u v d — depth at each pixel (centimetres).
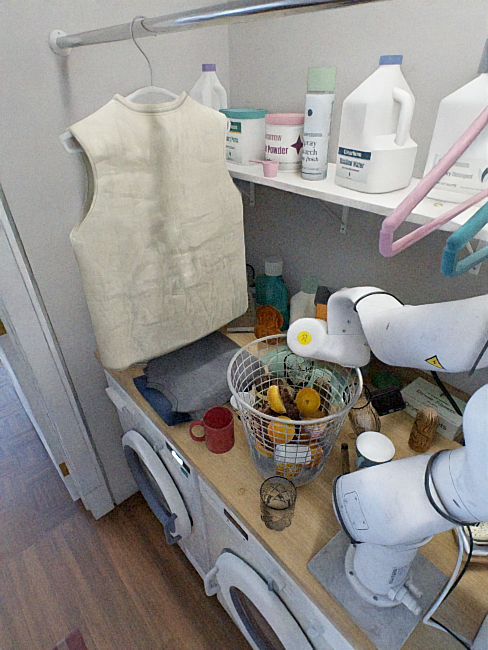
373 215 110.5
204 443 104.3
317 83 84.4
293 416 92.3
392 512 45.1
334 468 97.2
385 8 88.1
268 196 139.7
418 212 73.2
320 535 83.1
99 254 78.9
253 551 93.1
